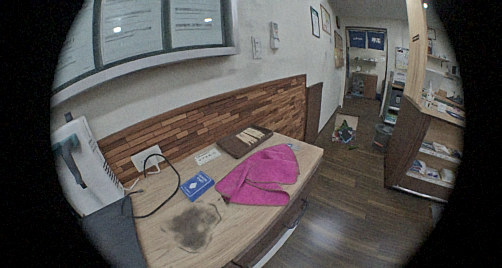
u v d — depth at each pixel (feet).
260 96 2.487
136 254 0.372
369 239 1.674
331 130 6.778
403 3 2.320
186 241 0.626
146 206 0.834
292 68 3.164
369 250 1.417
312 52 3.929
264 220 0.824
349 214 2.546
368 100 11.173
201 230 0.731
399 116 3.126
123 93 0.928
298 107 3.808
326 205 3.024
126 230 0.514
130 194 0.844
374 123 6.806
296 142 1.740
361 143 5.291
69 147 0.303
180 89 1.427
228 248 0.620
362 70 11.915
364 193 2.979
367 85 11.051
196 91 1.591
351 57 12.295
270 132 1.987
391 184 2.544
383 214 2.088
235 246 0.636
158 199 0.941
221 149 1.728
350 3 4.667
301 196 1.227
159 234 0.622
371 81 10.584
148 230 0.621
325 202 3.124
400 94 5.140
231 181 1.202
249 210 0.914
